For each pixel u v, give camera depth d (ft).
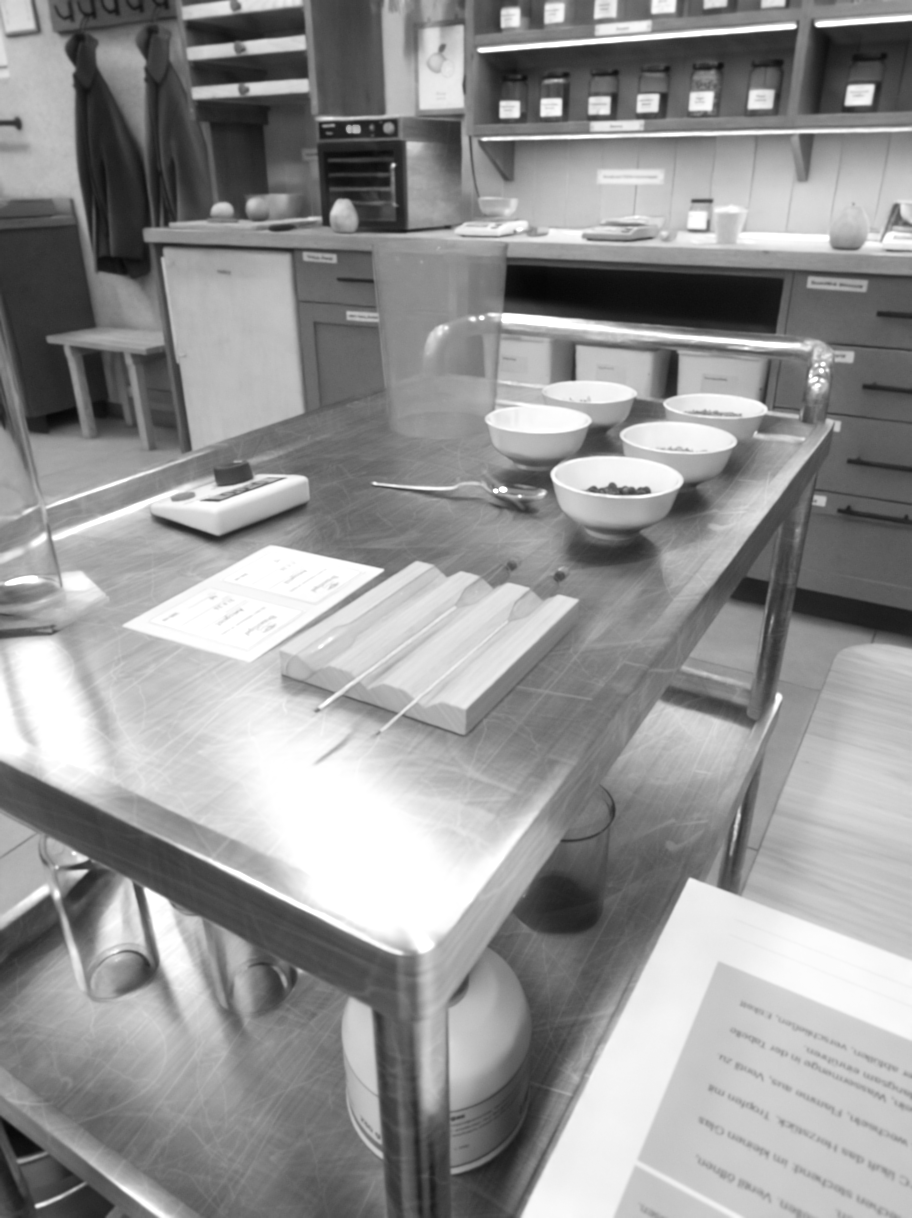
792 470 2.036
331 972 0.851
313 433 2.547
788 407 6.734
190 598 1.591
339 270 8.319
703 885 1.347
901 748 1.665
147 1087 1.713
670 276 8.624
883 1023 1.125
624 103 8.224
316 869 0.975
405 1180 0.988
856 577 7.004
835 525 6.930
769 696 2.809
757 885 1.347
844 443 6.629
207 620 1.513
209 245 9.309
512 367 8.092
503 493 2.078
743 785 2.473
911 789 1.554
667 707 2.927
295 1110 1.670
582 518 1.789
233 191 10.155
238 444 2.291
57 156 12.259
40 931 2.065
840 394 6.507
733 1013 1.141
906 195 7.386
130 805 0.964
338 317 8.540
